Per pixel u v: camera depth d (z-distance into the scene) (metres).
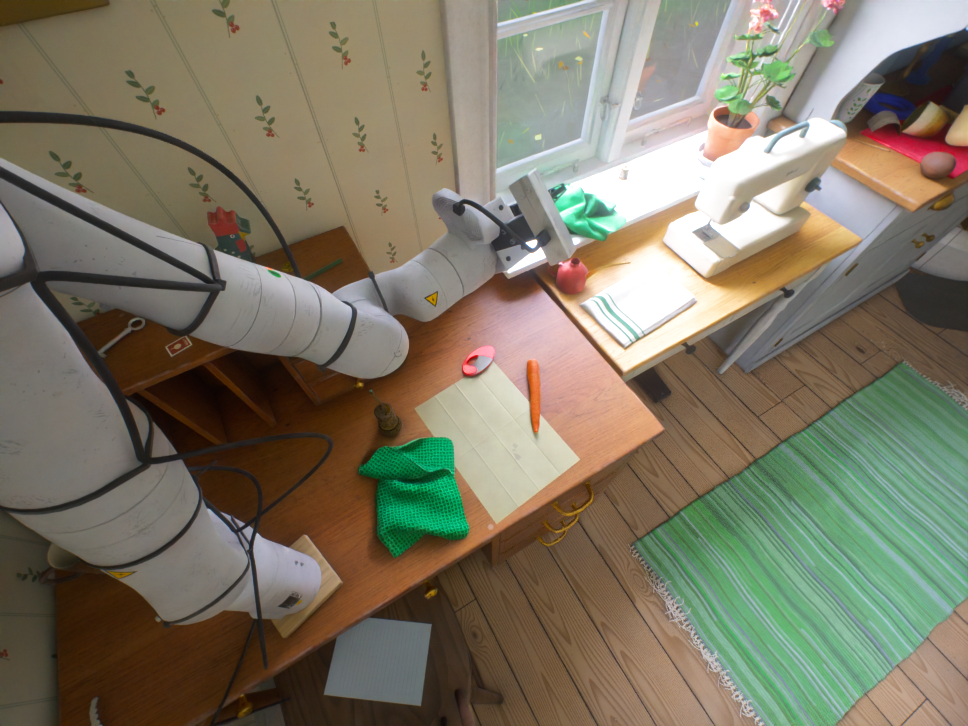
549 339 1.000
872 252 1.310
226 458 0.856
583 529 1.489
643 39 0.970
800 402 1.735
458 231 0.474
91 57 0.497
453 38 0.665
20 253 0.183
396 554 0.747
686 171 1.217
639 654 1.293
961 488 1.537
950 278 2.067
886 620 1.326
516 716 1.219
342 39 0.608
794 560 1.420
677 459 1.615
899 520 1.482
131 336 0.677
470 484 0.821
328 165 0.731
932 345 1.873
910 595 1.361
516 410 0.903
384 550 0.760
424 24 0.646
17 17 0.439
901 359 1.837
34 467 0.233
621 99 1.075
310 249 0.776
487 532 0.774
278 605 0.614
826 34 0.982
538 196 0.402
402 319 1.038
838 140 0.980
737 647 1.295
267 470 0.842
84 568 0.696
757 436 1.659
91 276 0.193
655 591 1.382
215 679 0.665
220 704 0.646
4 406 0.203
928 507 1.504
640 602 1.366
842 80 1.131
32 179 0.226
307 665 0.925
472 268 0.480
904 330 1.918
